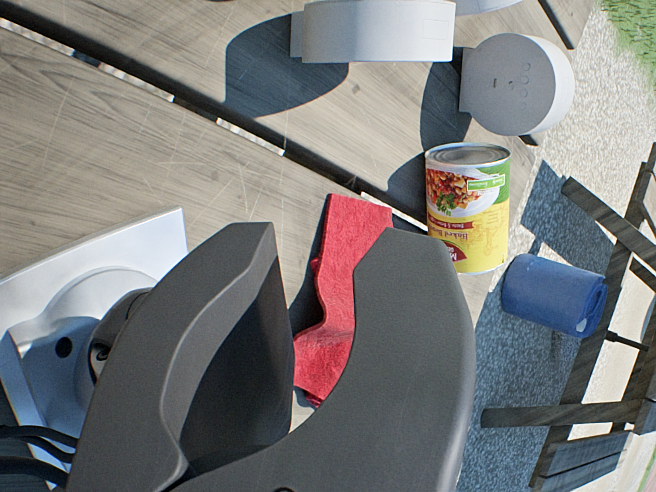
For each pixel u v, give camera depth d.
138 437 0.083
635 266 3.803
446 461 0.091
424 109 0.454
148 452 0.081
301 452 0.087
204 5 0.245
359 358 0.102
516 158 0.619
